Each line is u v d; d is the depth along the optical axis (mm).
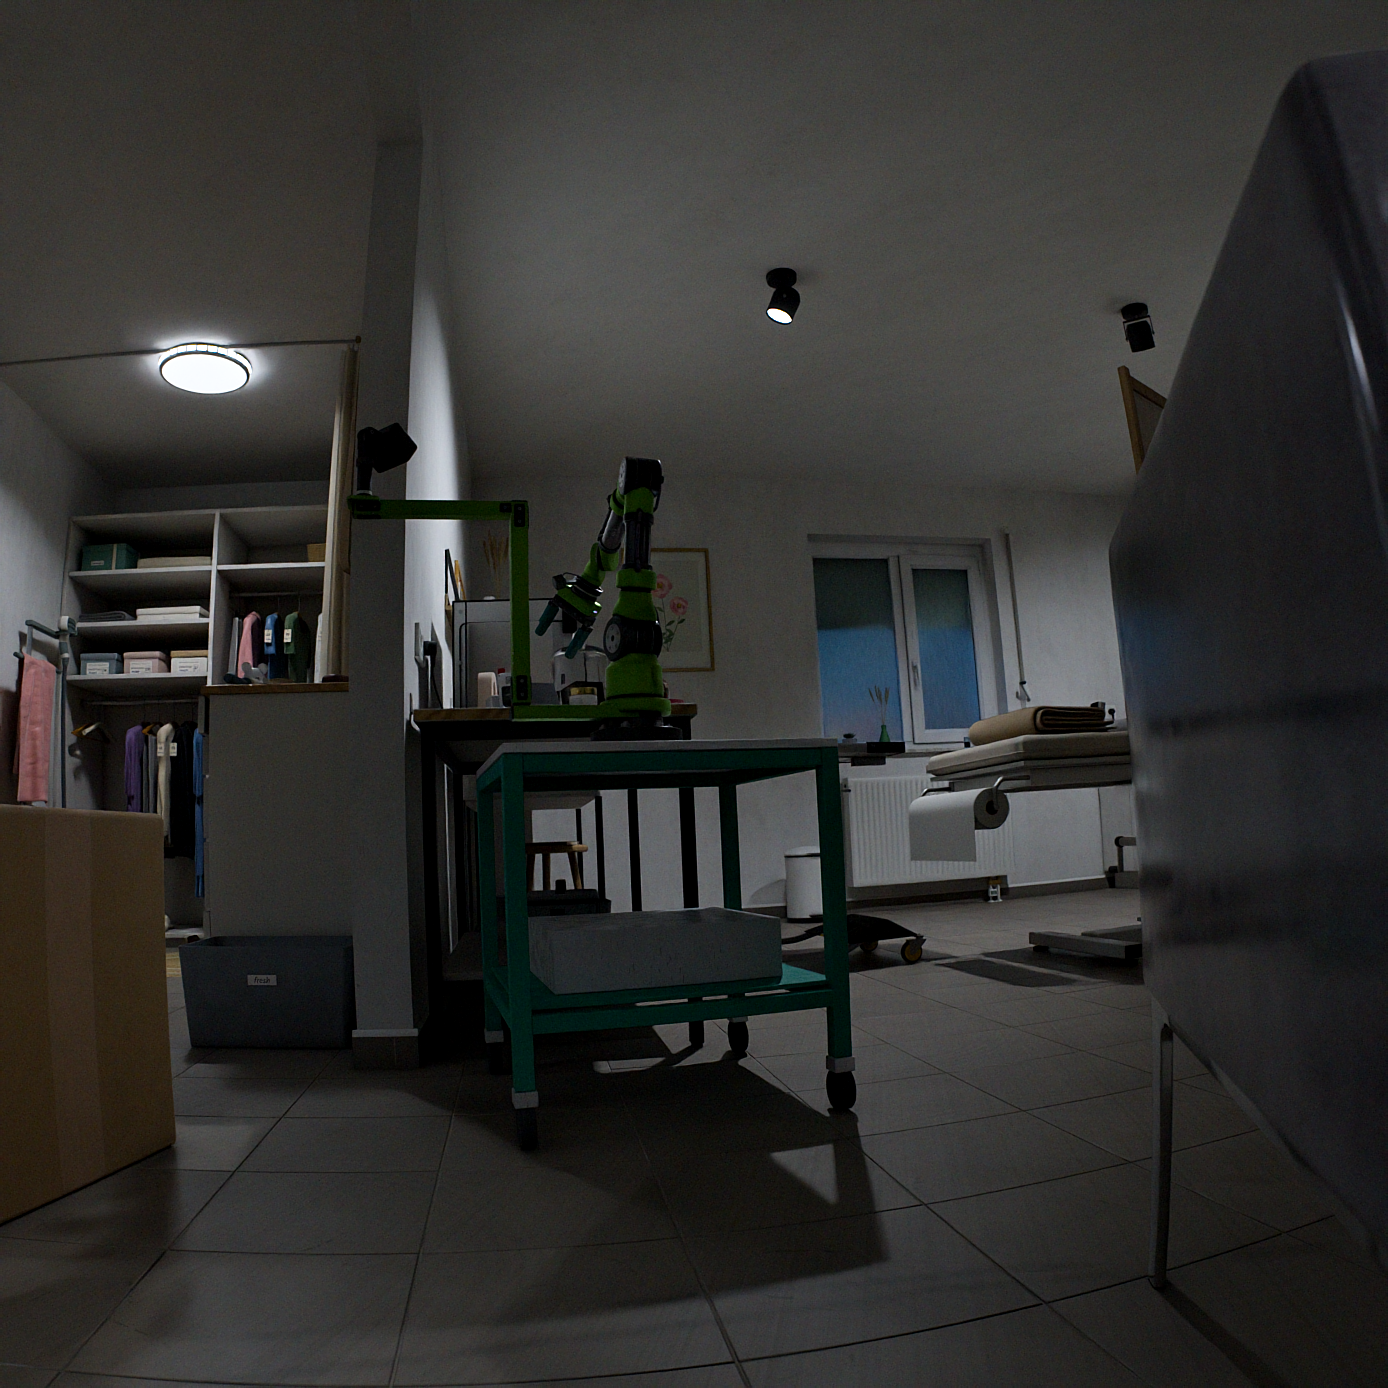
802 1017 2386
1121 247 3240
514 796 1464
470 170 2802
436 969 2047
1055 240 3226
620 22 2221
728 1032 2066
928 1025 2165
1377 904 282
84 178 2552
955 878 5366
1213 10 2044
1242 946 467
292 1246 998
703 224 3168
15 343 3432
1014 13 2154
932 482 5795
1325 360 286
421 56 2081
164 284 3214
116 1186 1141
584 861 5223
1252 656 418
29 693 3843
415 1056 1947
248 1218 1074
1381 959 278
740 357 4167
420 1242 1030
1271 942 412
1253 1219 888
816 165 2849
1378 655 270
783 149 2769
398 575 2096
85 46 2027
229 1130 1448
